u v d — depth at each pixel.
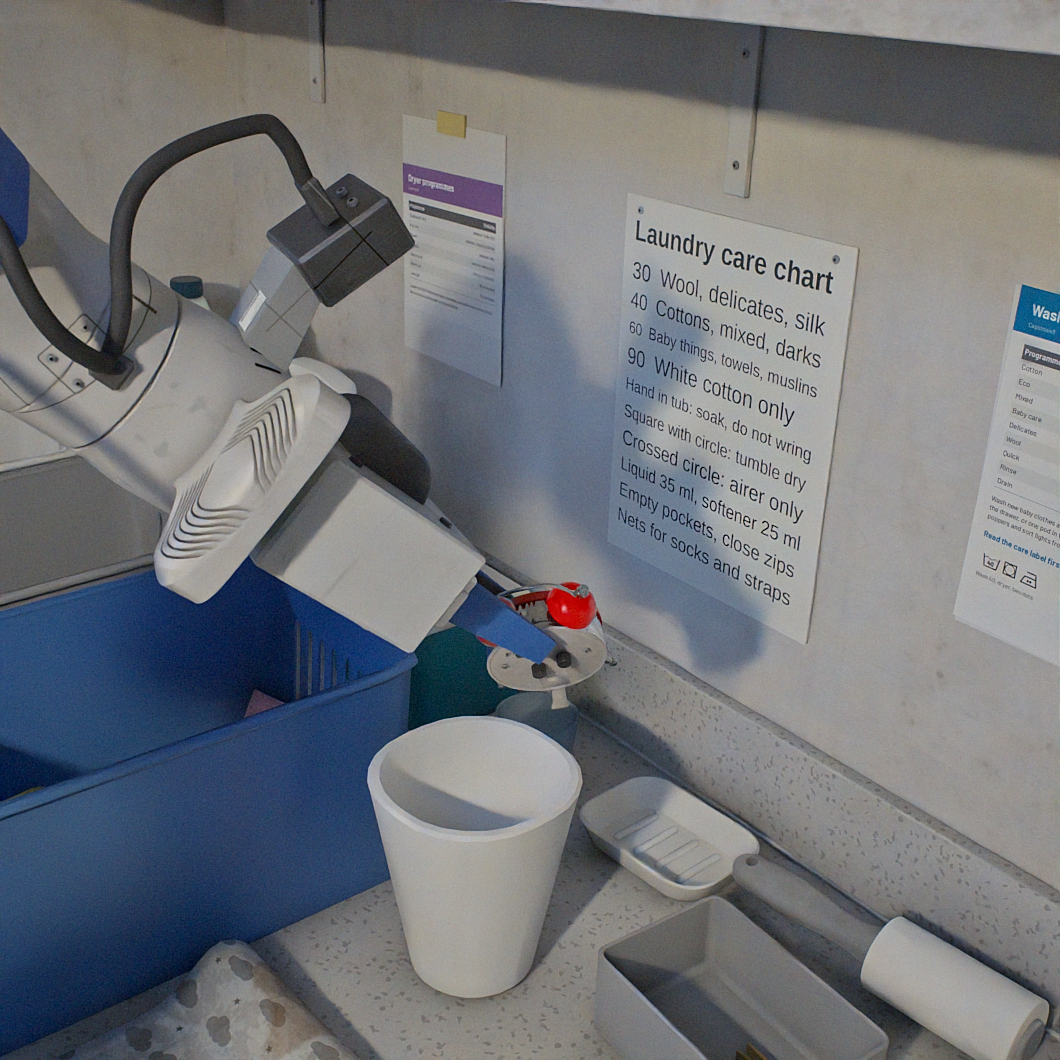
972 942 0.858
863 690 0.903
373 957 0.868
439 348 1.209
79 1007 0.805
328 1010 0.825
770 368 0.893
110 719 0.984
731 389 0.927
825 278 0.838
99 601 0.951
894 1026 0.826
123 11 1.322
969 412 0.784
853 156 0.805
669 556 1.022
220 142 0.456
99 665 0.966
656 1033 0.755
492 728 0.859
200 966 0.816
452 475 1.248
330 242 0.482
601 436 1.060
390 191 1.216
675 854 0.960
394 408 1.302
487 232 1.109
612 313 1.014
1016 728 0.811
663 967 0.840
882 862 0.905
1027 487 0.761
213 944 0.856
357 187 0.502
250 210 1.442
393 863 0.799
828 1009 0.775
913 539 0.839
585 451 1.081
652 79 0.922
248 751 0.808
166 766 0.773
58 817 0.739
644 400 1.001
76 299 0.440
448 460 1.247
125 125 1.363
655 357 0.980
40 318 0.413
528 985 0.849
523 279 1.091
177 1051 0.779
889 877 0.903
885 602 0.869
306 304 0.496
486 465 1.199
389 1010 0.826
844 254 0.822
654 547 1.033
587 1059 0.795
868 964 0.828
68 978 0.791
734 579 0.970
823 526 0.896
